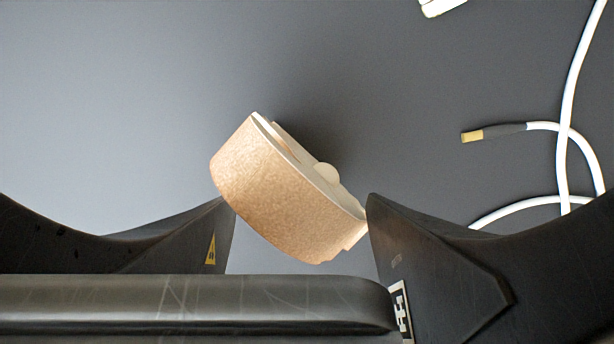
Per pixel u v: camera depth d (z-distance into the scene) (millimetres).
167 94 219
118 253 60
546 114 253
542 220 276
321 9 217
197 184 236
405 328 99
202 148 231
